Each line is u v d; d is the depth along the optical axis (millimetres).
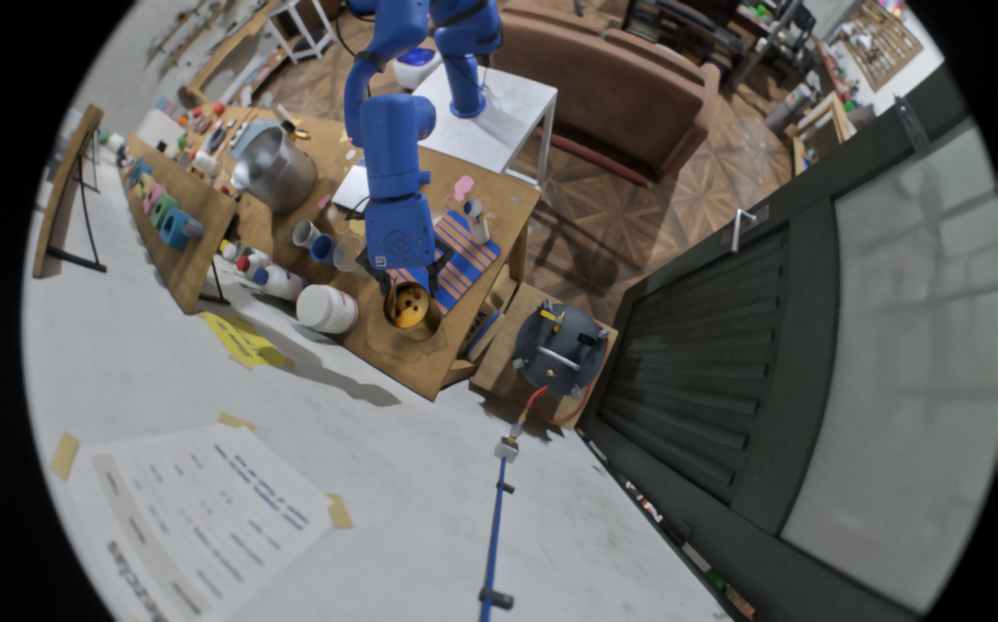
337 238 728
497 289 1428
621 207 1657
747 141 1766
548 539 320
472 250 722
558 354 818
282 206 694
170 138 790
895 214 172
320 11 1409
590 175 1679
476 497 354
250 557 96
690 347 749
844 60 1027
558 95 1355
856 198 257
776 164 1752
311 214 737
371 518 212
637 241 1634
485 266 717
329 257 658
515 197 743
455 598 167
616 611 205
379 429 398
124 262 181
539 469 591
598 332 845
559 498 475
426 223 386
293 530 143
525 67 1238
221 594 57
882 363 189
